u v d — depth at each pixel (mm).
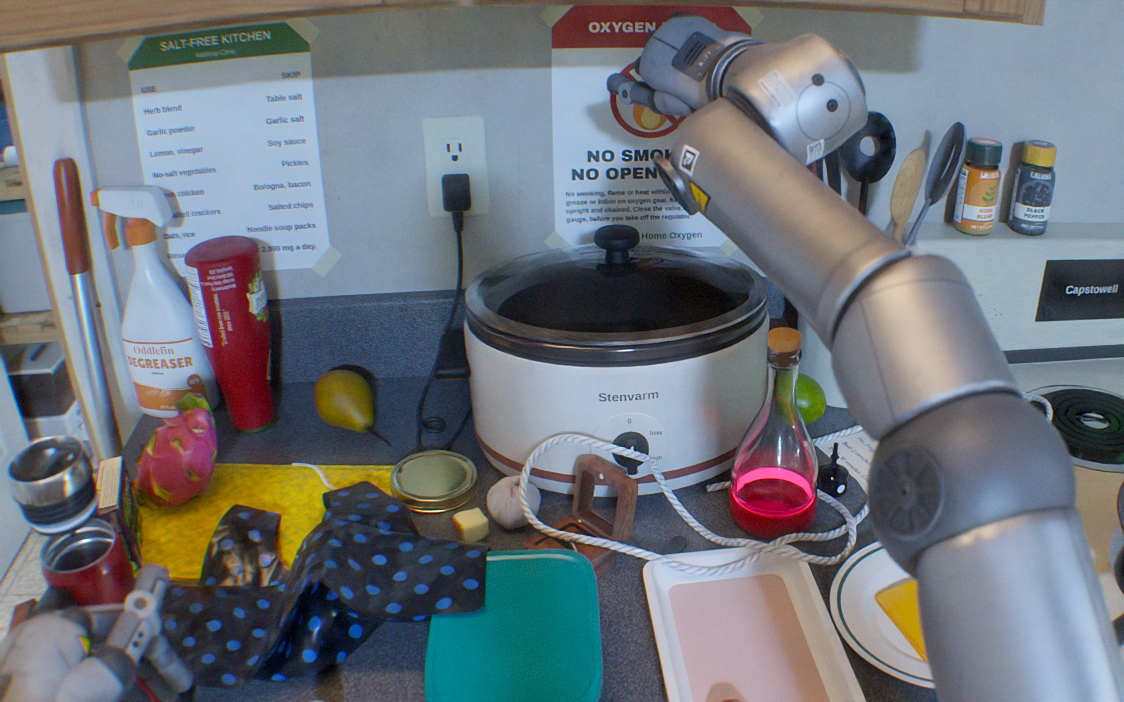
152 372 905
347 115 926
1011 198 1164
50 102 803
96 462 2255
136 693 440
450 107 952
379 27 892
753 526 843
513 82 956
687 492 909
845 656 699
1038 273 1138
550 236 1047
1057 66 1092
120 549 503
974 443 388
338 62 897
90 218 873
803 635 741
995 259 1113
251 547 737
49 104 804
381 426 967
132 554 703
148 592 413
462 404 1019
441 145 962
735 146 538
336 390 922
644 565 810
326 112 918
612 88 784
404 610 645
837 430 1028
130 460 860
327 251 988
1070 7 1059
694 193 559
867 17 1013
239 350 869
